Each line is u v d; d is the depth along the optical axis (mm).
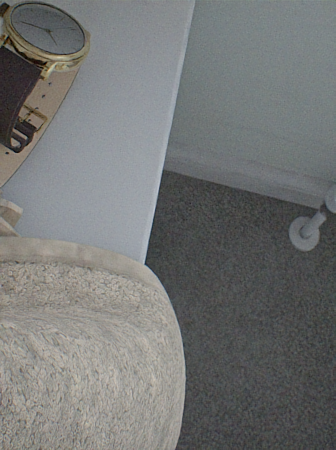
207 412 1239
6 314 296
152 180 437
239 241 1303
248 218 1313
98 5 456
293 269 1302
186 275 1282
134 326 371
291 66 920
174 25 458
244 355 1263
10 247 400
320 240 1317
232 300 1280
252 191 1321
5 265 397
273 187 1278
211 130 1157
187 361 1252
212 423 1236
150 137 442
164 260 1283
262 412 1247
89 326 324
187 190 1313
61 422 269
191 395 1242
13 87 375
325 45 859
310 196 1279
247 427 1240
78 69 438
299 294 1294
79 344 296
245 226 1309
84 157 435
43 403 257
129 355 334
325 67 904
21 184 429
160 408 361
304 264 1306
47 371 262
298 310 1288
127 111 444
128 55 451
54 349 276
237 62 940
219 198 1315
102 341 316
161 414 365
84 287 401
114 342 327
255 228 1310
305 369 1268
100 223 428
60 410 267
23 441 249
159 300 415
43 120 428
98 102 443
